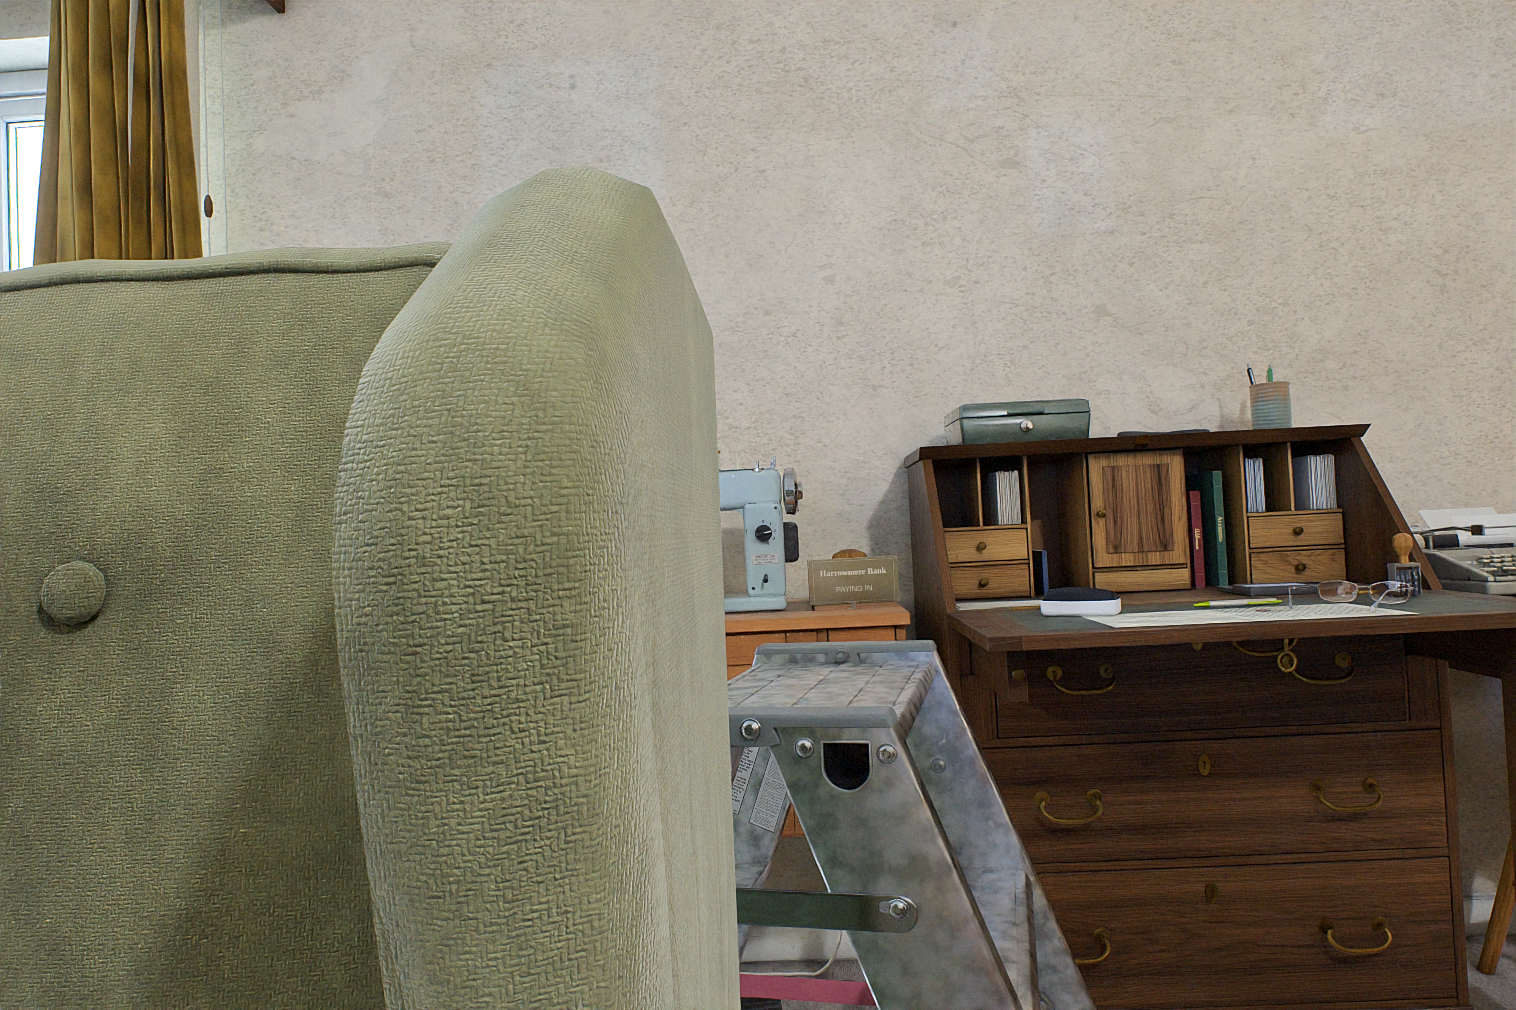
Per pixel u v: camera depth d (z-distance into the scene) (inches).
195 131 78.41
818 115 81.19
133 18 76.15
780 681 37.32
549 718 7.70
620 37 82.02
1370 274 79.07
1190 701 60.98
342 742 14.69
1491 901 76.84
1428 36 79.41
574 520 7.76
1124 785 61.00
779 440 80.58
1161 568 74.98
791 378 80.68
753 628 61.81
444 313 8.55
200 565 15.30
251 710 14.77
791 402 80.62
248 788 14.52
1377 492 65.94
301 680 14.85
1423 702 60.54
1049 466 78.65
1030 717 61.34
